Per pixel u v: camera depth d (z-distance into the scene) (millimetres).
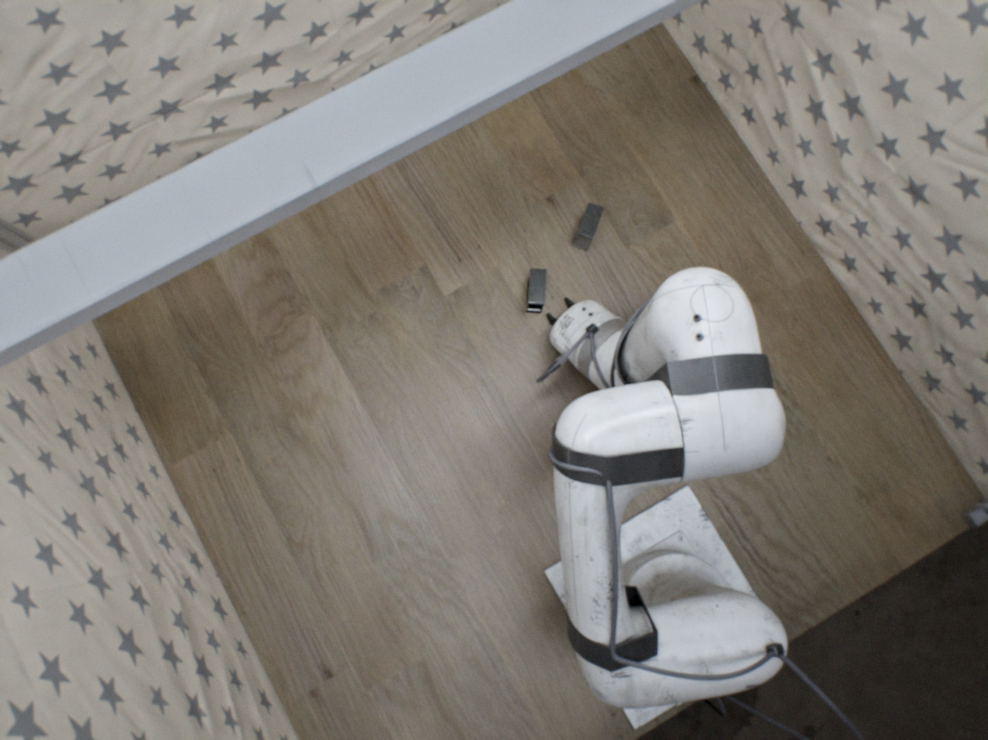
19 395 673
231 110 832
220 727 699
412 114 325
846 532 914
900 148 760
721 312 570
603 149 1001
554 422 934
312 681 875
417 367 944
